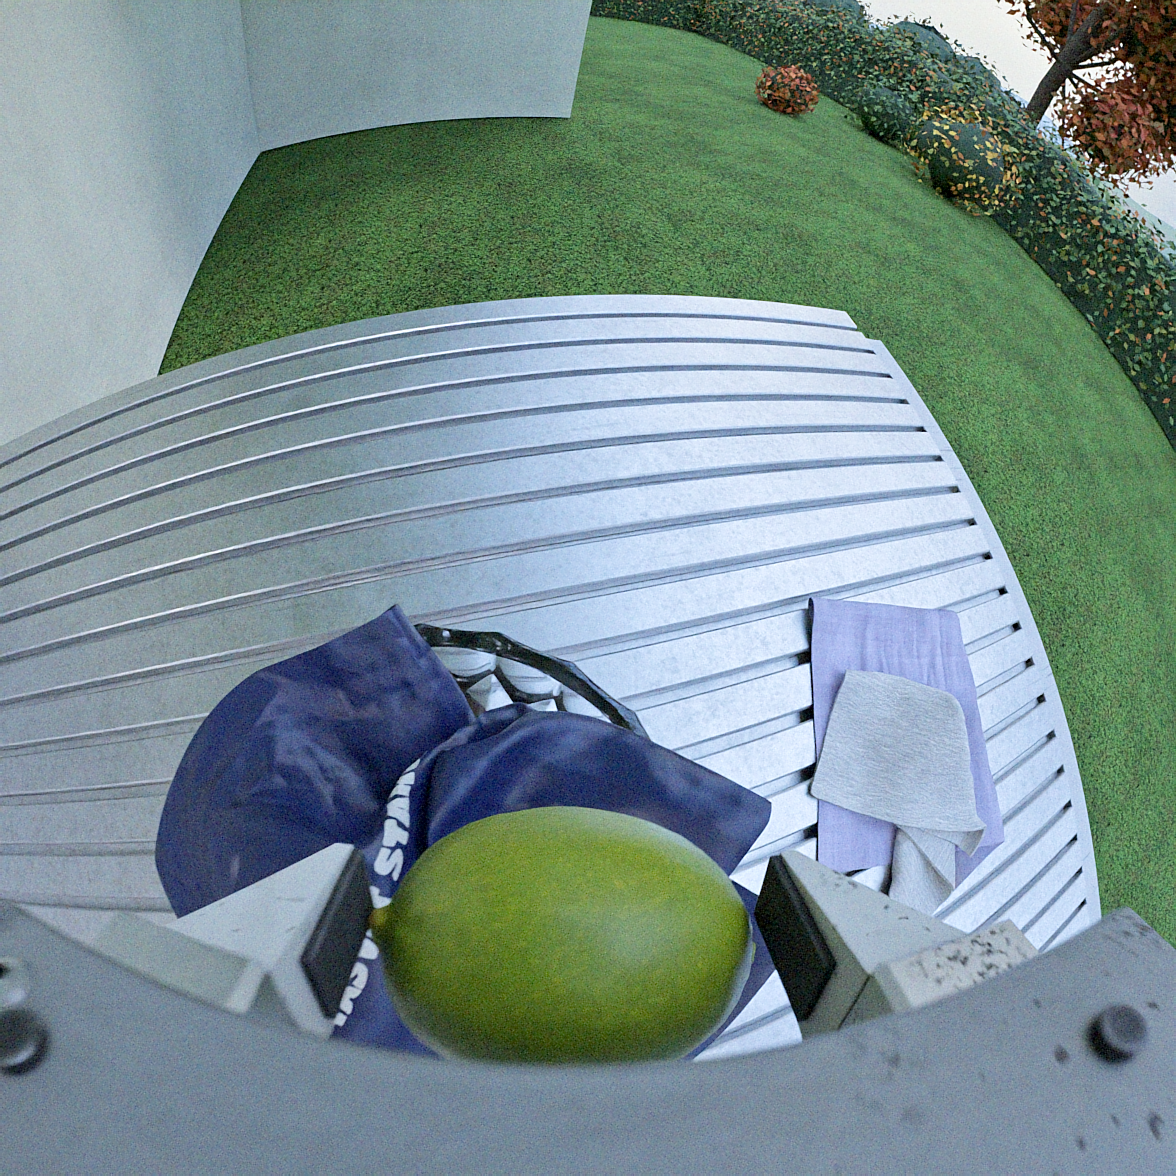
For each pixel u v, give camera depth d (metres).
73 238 0.646
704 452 0.414
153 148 0.876
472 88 2.041
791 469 0.440
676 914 0.073
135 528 0.319
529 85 2.102
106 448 0.340
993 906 0.300
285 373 0.392
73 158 0.530
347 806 0.217
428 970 0.066
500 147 2.067
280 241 1.564
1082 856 0.327
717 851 0.202
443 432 0.387
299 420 0.375
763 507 0.407
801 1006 0.064
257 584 0.321
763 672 0.363
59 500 0.314
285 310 1.402
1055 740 0.368
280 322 1.378
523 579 0.351
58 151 0.468
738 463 0.416
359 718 0.228
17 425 0.591
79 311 0.752
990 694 0.374
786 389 0.464
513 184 1.875
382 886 0.168
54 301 0.642
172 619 0.312
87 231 0.694
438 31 1.620
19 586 0.279
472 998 0.062
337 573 0.333
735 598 0.368
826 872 0.080
